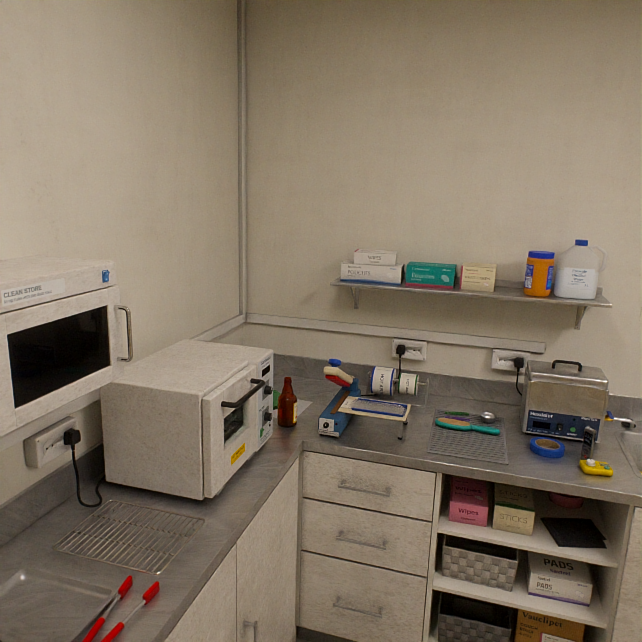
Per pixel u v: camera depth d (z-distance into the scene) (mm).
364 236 2395
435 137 2226
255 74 2377
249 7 2323
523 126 2128
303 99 2342
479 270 2154
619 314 2176
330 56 2273
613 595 1796
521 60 2082
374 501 1943
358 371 2524
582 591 1910
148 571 1247
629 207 2086
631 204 2082
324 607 2101
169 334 2025
